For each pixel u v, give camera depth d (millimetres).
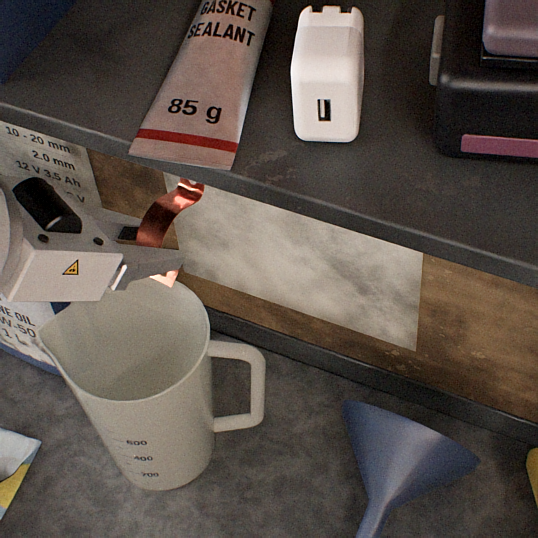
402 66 505
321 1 541
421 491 771
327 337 862
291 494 828
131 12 545
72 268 571
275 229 781
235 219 794
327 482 833
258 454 852
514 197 449
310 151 474
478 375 806
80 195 867
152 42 529
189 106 486
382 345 834
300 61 442
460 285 733
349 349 860
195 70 493
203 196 790
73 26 541
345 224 458
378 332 822
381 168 464
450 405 852
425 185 456
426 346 808
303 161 470
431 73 454
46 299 573
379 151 471
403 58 509
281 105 494
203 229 823
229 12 505
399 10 532
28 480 851
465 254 437
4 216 531
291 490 830
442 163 464
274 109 492
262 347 917
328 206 454
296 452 851
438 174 460
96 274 589
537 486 762
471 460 762
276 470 842
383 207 450
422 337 801
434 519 807
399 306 784
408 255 734
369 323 818
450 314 764
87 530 820
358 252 757
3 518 831
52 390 903
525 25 409
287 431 864
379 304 793
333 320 838
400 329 806
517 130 440
